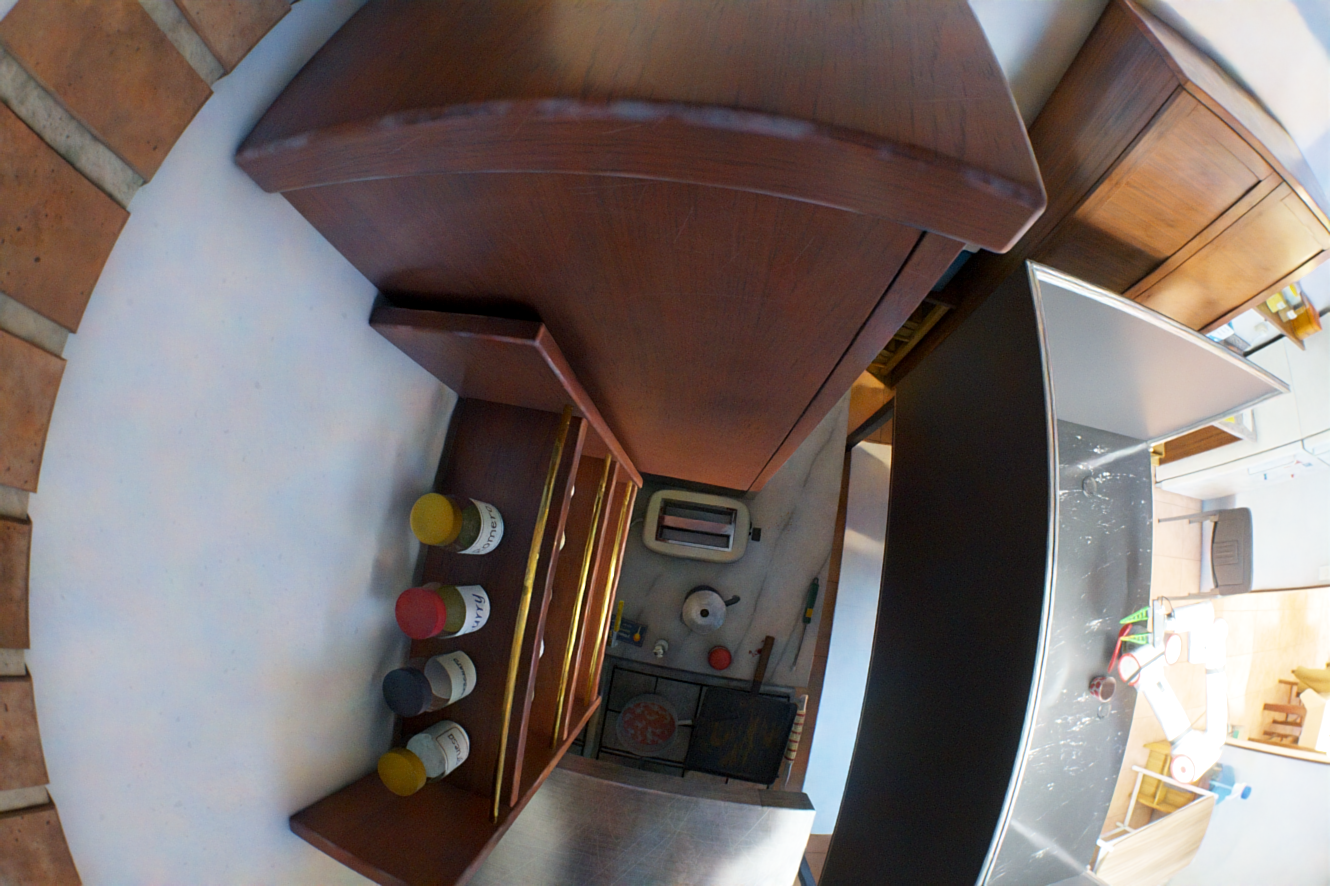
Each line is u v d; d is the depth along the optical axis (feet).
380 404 1.032
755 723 3.917
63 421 0.259
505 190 0.576
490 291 0.880
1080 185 2.853
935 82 0.411
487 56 0.433
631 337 0.994
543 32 0.441
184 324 0.457
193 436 0.511
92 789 0.195
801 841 1.619
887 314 0.721
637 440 1.932
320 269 0.737
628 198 0.570
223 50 0.299
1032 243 3.699
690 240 0.639
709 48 0.420
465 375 1.174
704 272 0.712
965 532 2.961
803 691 6.673
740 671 4.063
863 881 2.792
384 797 0.923
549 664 1.794
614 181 0.541
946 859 1.966
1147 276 3.215
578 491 1.957
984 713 2.212
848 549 6.425
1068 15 2.172
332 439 0.877
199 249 0.447
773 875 1.514
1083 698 3.880
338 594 0.935
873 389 7.754
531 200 0.594
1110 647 3.997
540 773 1.379
